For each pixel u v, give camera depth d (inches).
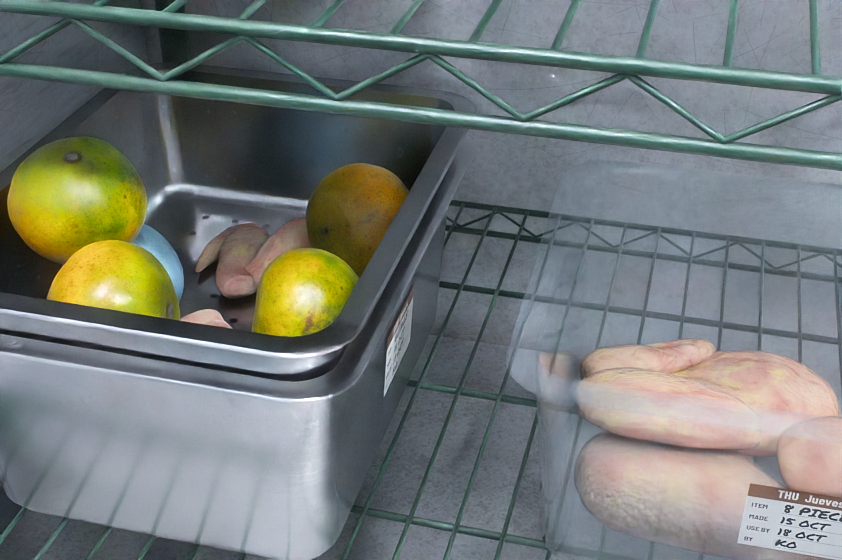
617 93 38.73
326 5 39.75
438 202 29.17
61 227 26.18
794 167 38.51
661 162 39.64
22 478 27.19
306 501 25.23
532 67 39.02
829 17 35.67
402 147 32.83
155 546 36.47
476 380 43.59
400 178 33.28
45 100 36.35
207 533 26.60
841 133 37.50
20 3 17.40
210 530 26.51
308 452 24.32
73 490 26.95
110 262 25.11
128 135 32.84
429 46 16.05
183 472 25.52
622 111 39.03
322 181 30.33
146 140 33.84
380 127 32.72
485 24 16.65
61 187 26.11
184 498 26.06
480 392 32.48
